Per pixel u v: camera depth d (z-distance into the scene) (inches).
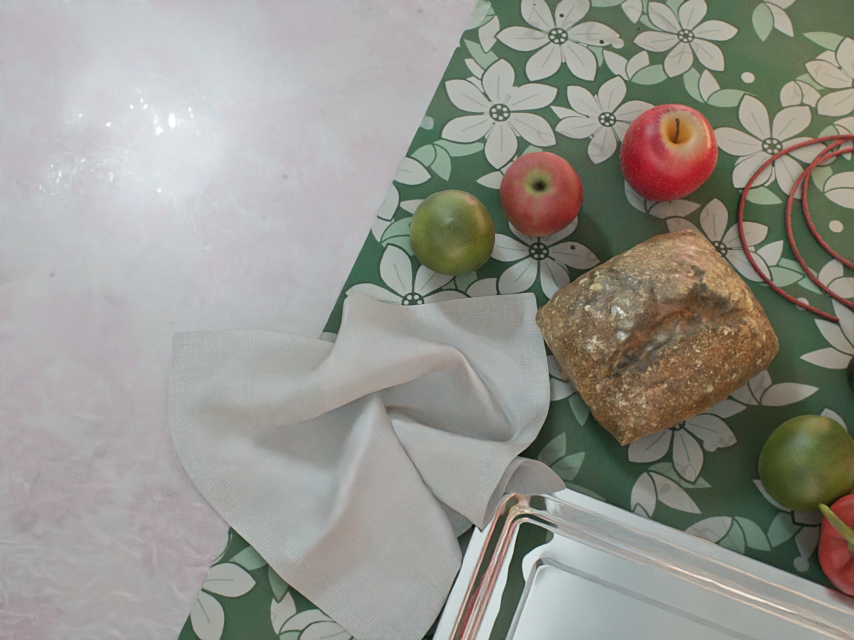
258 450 36.46
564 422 37.05
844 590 33.39
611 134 41.51
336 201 40.38
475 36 43.21
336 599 34.70
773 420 37.17
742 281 36.42
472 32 43.29
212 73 42.52
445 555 34.16
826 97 42.23
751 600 34.59
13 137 41.34
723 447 36.78
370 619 34.47
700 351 34.69
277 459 36.40
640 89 42.31
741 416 37.21
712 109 41.94
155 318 38.52
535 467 35.07
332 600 34.69
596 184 40.66
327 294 38.93
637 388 34.70
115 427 36.96
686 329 34.92
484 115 41.80
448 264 37.18
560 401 37.35
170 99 42.05
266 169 40.89
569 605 34.57
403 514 35.13
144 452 36.63
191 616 34.51
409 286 39.00
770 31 43.40
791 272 39.32
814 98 42.21
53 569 35.12
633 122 39.19
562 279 39.13
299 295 38.90
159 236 39.77
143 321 38.47
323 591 34.77
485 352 37.97
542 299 38.84
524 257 39.45
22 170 40.79
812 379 37.74
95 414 37.13
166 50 42.92
